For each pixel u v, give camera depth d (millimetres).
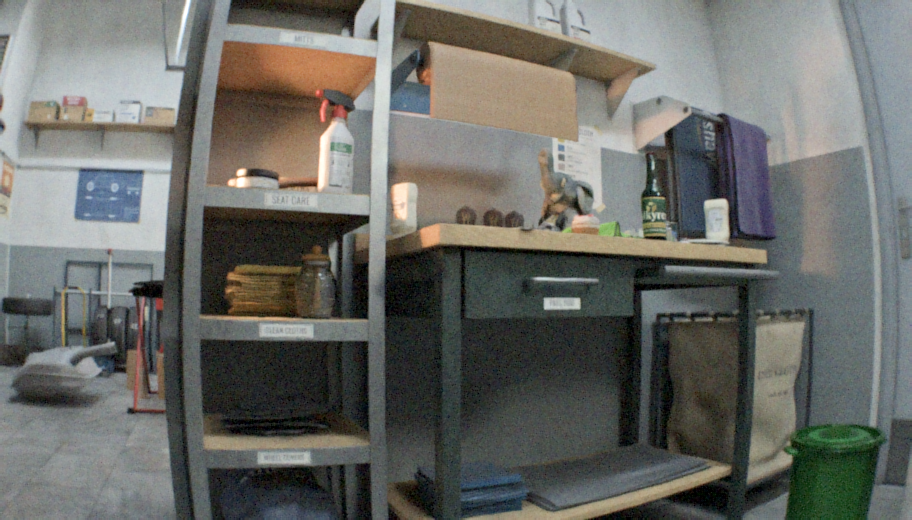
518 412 1801
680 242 1335
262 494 1136
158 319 5600
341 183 1229
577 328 1922
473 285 1105
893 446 1604
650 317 2074
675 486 1387
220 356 1422
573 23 1838
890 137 1689
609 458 1686
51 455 1976
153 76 5739
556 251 1190
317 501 1186
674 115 1911
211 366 1409
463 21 1611
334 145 1224
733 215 1898
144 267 5620
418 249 1157
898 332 1655
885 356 1689
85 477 1806
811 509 1157
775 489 1853
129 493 1744
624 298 1268
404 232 1388
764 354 1712
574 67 1935
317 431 1259
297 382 1509
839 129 1818
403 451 1625
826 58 1841
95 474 1871
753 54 2196
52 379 3004
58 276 5138
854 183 1766
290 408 1220
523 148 1879
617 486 1397
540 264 1175
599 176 2010
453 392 1080
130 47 5605
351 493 1545
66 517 1374
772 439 1766
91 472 1884
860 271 1741
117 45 5528
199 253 1040
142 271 5606
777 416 1750
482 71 1458
